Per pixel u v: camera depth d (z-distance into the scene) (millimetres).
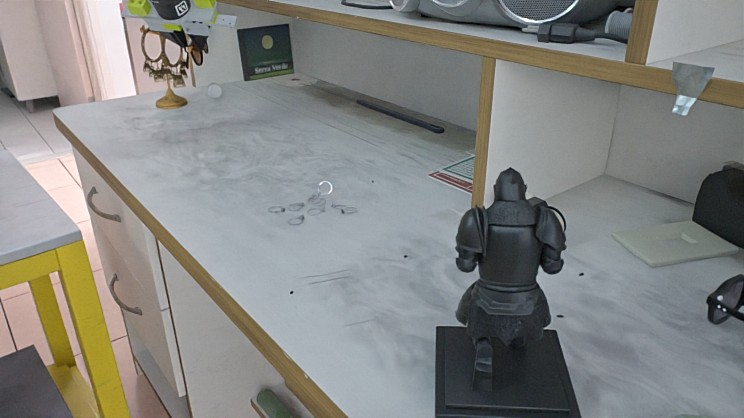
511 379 436
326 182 848
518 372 443
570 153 784
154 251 934
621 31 595
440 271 626
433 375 481
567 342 517
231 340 1097
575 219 733
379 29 763
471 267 406
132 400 1449
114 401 907
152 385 1392
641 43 492
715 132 724
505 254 394
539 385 429
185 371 1056
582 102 759
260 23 1402
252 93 1311
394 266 636
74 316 821
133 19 1986
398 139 1015
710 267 628
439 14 708
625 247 665
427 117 1132
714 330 530
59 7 2982
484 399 419
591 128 795
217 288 615
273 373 1196
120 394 910
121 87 3016
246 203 786
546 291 590
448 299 579
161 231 740
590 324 540
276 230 715
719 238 670
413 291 591
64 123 1121
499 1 625
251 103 1235
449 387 432
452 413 414
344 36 1293
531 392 423
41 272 768
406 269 629
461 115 1070
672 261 630
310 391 486
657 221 726
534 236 392
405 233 704
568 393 427
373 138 1023
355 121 1114
